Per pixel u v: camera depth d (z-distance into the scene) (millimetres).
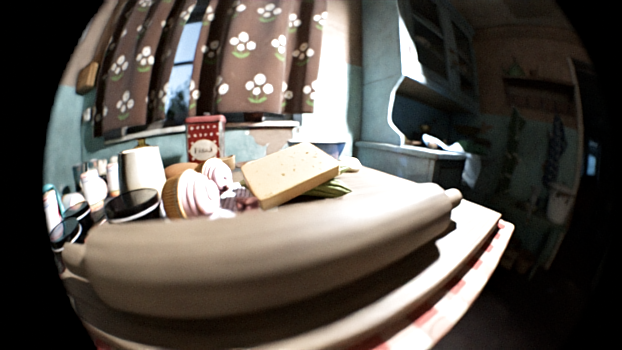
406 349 67
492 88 1088
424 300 99
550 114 567
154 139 476
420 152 540
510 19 502
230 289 56
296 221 84
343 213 96
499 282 725
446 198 141
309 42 617
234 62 496
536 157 790
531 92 700
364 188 330
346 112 838
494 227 182
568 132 409
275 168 241
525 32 454
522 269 688
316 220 88
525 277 635
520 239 925
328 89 768
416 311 96
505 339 300
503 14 510
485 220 187
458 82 780
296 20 604
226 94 518
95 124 234
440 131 1206
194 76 468
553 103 495
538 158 770
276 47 549
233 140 646
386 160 725
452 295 103
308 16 582
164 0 212
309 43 618
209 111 561
